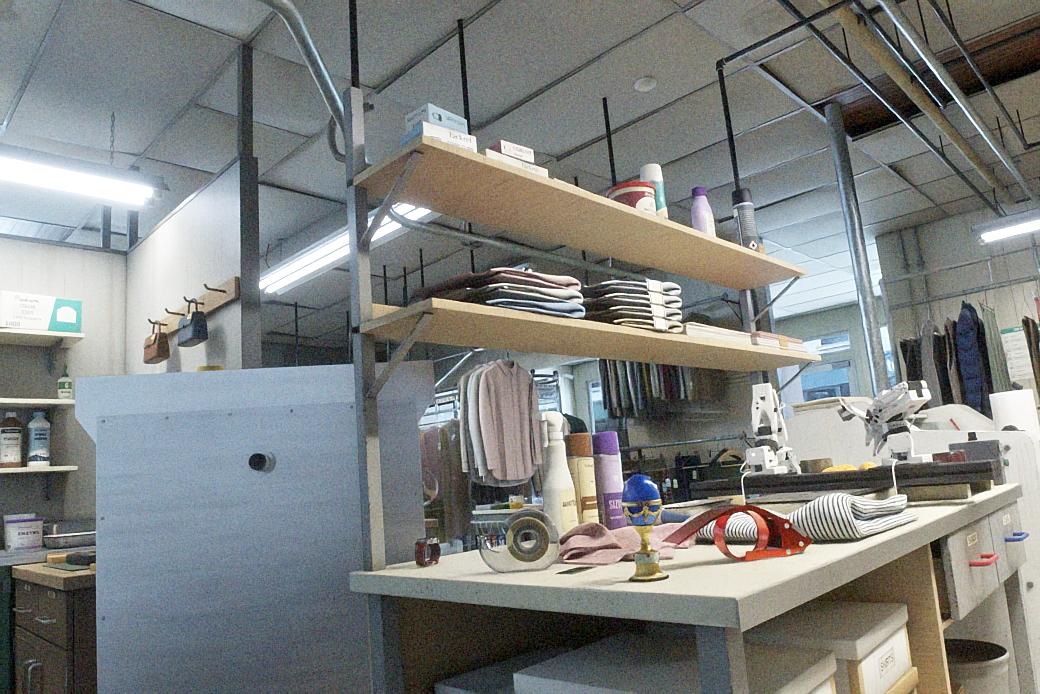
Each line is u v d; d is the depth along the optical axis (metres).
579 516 1.637
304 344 8.525
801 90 3.509
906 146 4.186
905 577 1.398
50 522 3.121
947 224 5.674
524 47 2.915
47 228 4.566
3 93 2.908
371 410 1.349
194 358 2.839
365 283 1.390
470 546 9.525
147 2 2.464
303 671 1.435
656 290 1.694
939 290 5.691
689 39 2.979
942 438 2.206
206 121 3.305
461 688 1.282
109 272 3.489
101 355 3.398
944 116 3.637
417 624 1.359
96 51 2.688
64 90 2.910
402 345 1.274
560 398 11.806
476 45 2.881
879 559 1.089
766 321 5.703
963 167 4.624
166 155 3.590
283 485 1.494
